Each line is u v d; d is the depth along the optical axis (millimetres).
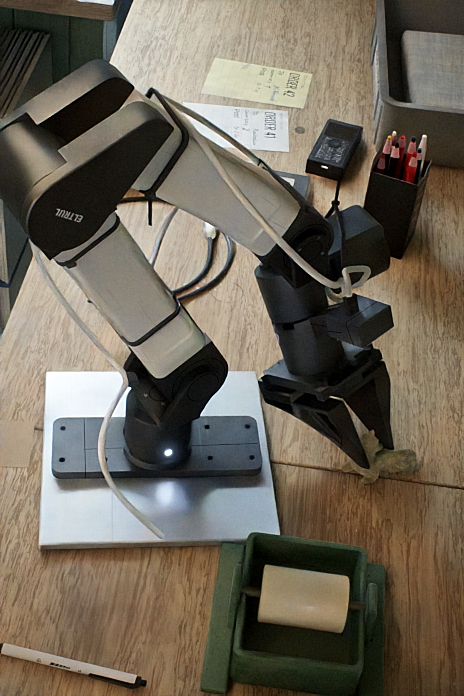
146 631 954
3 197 798
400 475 1107
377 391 1053
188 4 1798
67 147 775
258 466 1073
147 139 777
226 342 1226
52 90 813
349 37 1764
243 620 919
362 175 1485
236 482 1069
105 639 945
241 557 1009
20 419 1118
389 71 1683
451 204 1454
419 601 1000
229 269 1318
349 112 1599
